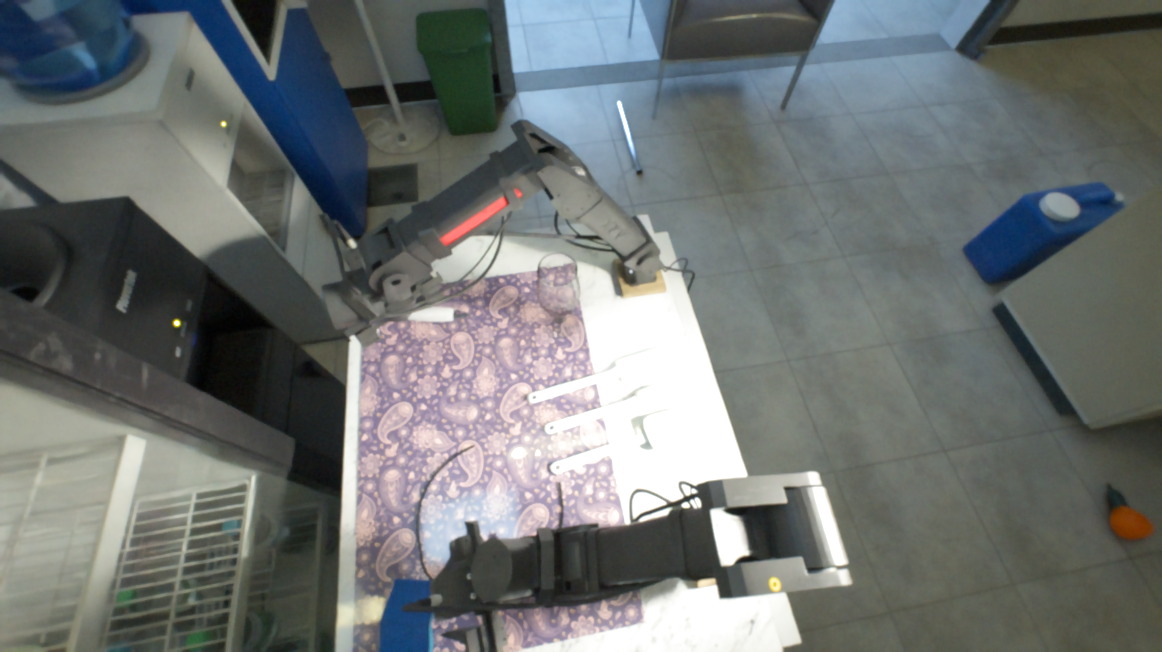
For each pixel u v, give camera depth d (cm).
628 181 217.9
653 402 86.4
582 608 71.6
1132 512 149.2
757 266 198.0
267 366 118.1
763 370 176.6
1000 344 183.9
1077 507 156.8
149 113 92.7
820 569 38.8
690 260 198.6
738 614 71.9
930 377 176.9
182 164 103.5
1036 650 138.3
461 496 78.5
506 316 94.0
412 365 88.9
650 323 94.3
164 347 86.0
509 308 94.9
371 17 201.8
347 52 212.3
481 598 53.0
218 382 116.0
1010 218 181.5
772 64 259.3
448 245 62.0
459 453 81.2
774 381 174.7
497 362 89.5
